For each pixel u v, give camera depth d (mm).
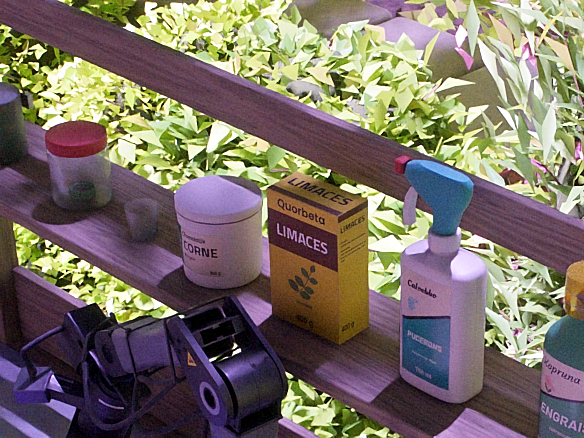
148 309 3264
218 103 1907
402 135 2904
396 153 1735
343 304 1761
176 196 1849
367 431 2901
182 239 1860
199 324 1774
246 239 1850
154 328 1803
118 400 1950
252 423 1741
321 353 1770
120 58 2001
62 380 1987
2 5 2129
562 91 2496
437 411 1684
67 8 2042
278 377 1705
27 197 2050
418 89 2878
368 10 3818
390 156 1744
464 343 1653
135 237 1971
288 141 1849
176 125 3113
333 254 1723
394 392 1711
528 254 1665
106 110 3225
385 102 2847
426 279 1630
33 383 1976
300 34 3115
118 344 1854
